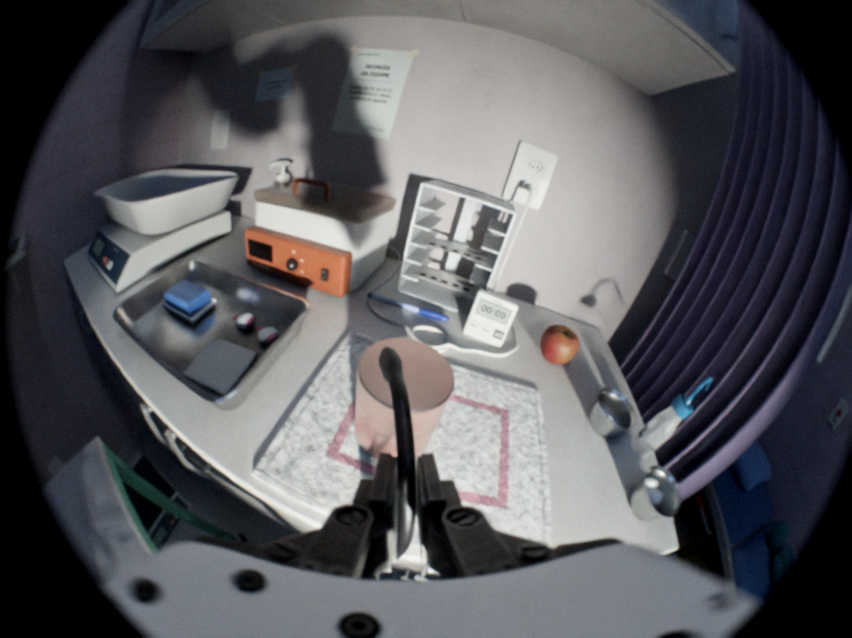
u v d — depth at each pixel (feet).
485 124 1.459
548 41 1.014
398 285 1.611
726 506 1.055
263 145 1.716
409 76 1.349
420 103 1.447
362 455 0.743
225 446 0.594
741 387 0.771
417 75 1.339
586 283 1.867
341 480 0.653
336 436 0.770
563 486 0.794
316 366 0.999
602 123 1.268
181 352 0.773
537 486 0.772
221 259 1.404
